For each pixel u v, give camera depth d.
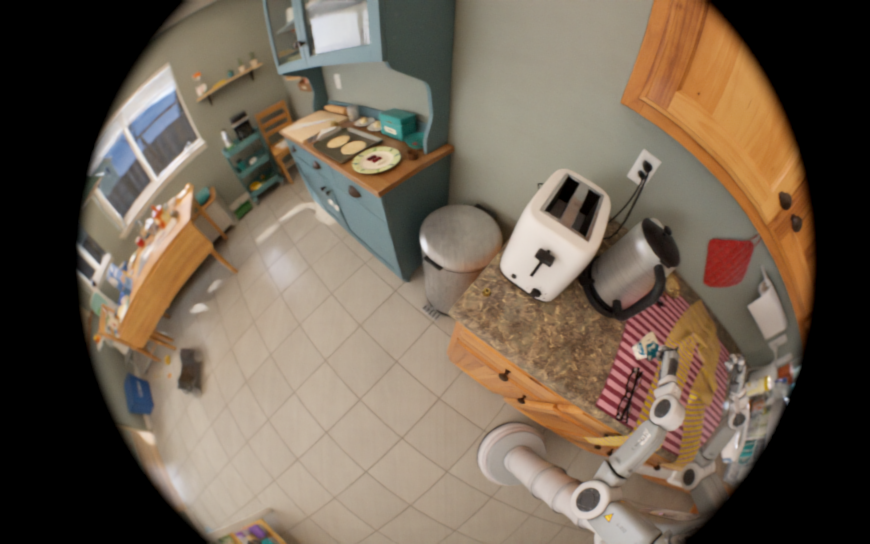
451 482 0.814
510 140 0.731
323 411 0.987
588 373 0.376
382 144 0.917
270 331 1.208
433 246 0.867
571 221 0.343
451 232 0.890
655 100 0.170
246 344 1.124
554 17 0.302
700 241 0.401
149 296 0.570
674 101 0.145
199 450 0.499
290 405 0.966
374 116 1.072
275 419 0.890
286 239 1.640
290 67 0.683
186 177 1.098
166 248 0.680
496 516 0.664
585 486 0.192
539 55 0.428
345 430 0.943
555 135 0.601
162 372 0.710
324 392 1.052
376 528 0.579
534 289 0.430
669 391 0.202
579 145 0.567
